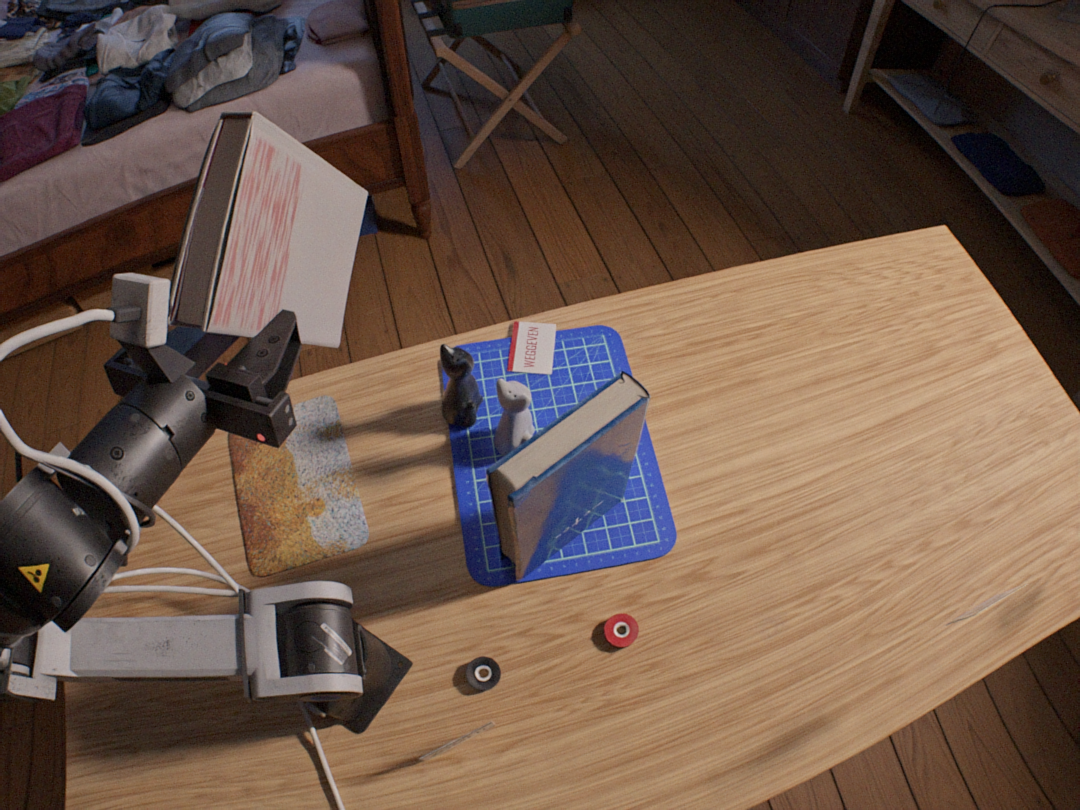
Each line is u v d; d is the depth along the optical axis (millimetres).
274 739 569
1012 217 1748
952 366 784
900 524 673
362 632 542
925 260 885
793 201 2036
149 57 1494
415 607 643
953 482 696
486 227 1967
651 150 2162
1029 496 680
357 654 513
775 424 743
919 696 570
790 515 685
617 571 660
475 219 1986
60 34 1735
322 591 501
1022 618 601
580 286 1840
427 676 607
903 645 601
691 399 762
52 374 1733
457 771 558
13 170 1285
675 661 610
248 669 466
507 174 2096
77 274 1552
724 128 2243
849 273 866
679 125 2245
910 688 576
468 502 698
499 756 566
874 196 2071
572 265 1881
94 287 1712
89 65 1569
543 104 2312
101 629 453
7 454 1585
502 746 571
